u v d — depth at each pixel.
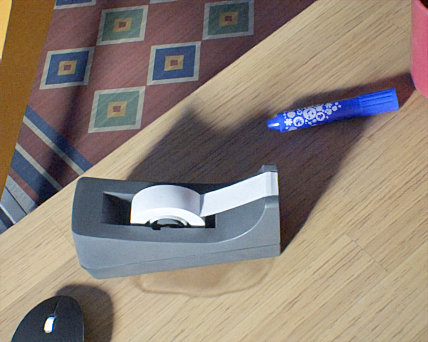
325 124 0.639
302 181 0.613
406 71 0.653
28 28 0.280
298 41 0.696
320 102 0.653
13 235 0.638
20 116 0.294
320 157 0.622
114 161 0.661
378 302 0.544
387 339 0.528
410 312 0.536
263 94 0.670
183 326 0.563
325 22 0.702
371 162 0.610
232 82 0.684
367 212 0.586
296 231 0.589
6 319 0.596
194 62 1.744
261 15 1.785
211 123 0.663
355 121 0.635
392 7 0.696
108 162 0.661
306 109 0.631
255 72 0.685
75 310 0.571
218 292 0.573
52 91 1.781
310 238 0.583
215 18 1.809
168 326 0.566
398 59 0.662
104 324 0.577
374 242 0.571
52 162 1.663
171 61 1.760
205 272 0.584
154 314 0.573
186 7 1.849
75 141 1.683
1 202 0.771
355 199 0.594
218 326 0.558
